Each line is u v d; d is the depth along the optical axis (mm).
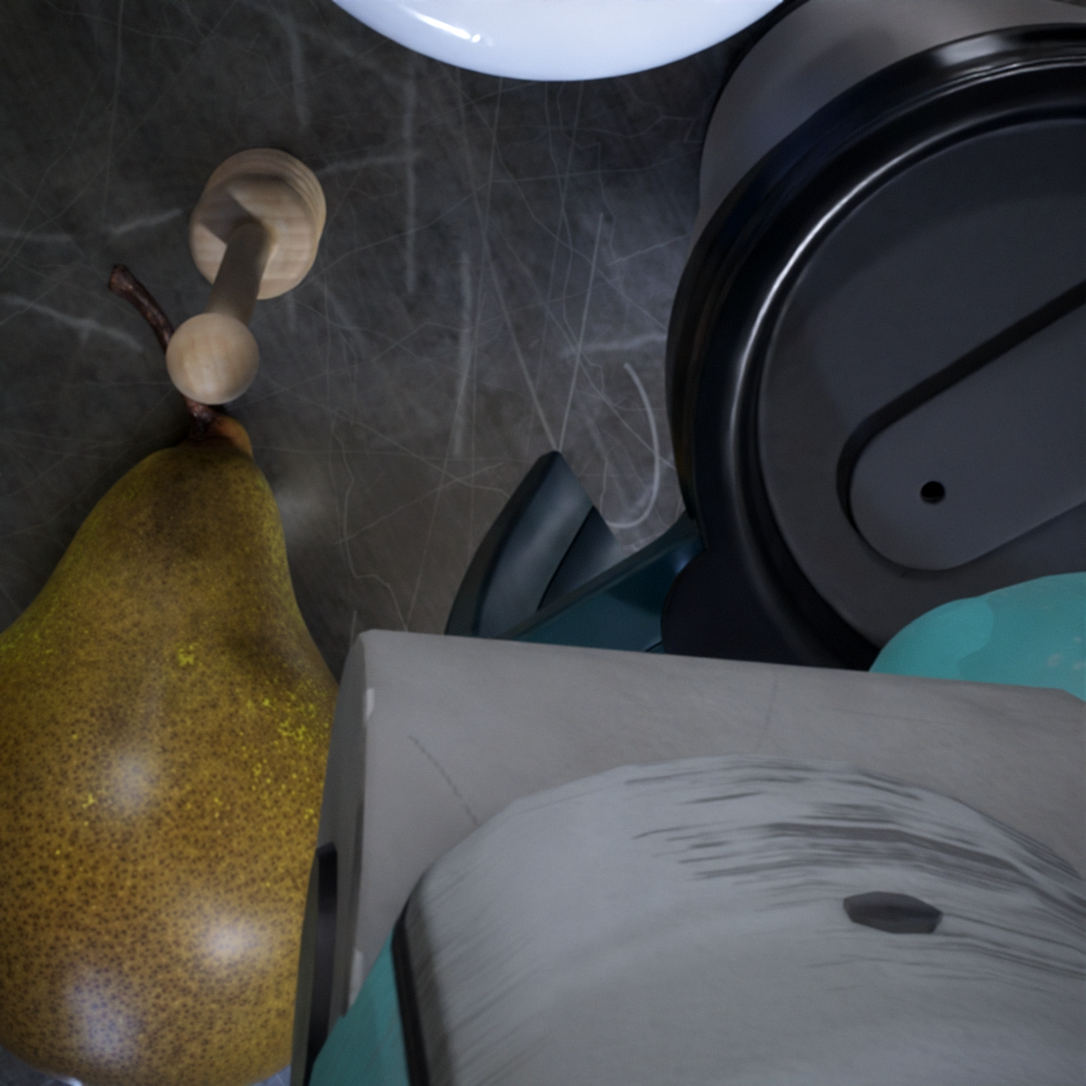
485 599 403
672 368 375
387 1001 76
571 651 90
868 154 350
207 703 486
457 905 76
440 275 526
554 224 523
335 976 85
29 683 490
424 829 82
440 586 542
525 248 524
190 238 497
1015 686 93
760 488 371
